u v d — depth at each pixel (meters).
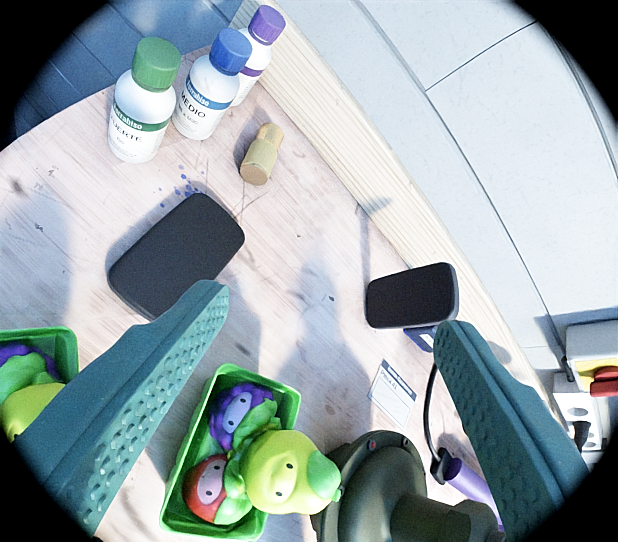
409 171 0.365
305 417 0.292
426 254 0.420
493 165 0.310
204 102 0.235
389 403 0.366
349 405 0.329
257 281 0.292
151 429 0.064
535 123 0.260
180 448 0.212
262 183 0.304
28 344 0.144
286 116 0.366
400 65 0.286
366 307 0.376
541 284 0.382
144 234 0.226
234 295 0.275
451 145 0.320
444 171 0.344
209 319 0.094
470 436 0.075
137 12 0.360
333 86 0.313
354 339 0.355
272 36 0.243
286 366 0.292
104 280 0.213
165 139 0.264
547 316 0.417
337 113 0.334
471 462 0.459
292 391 0.236
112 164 0.232
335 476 0.169
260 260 0.299
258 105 0.342
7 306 0.170
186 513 0.178
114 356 0.063
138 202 0.239
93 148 0.224
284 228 0.327
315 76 0.314
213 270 0.253
